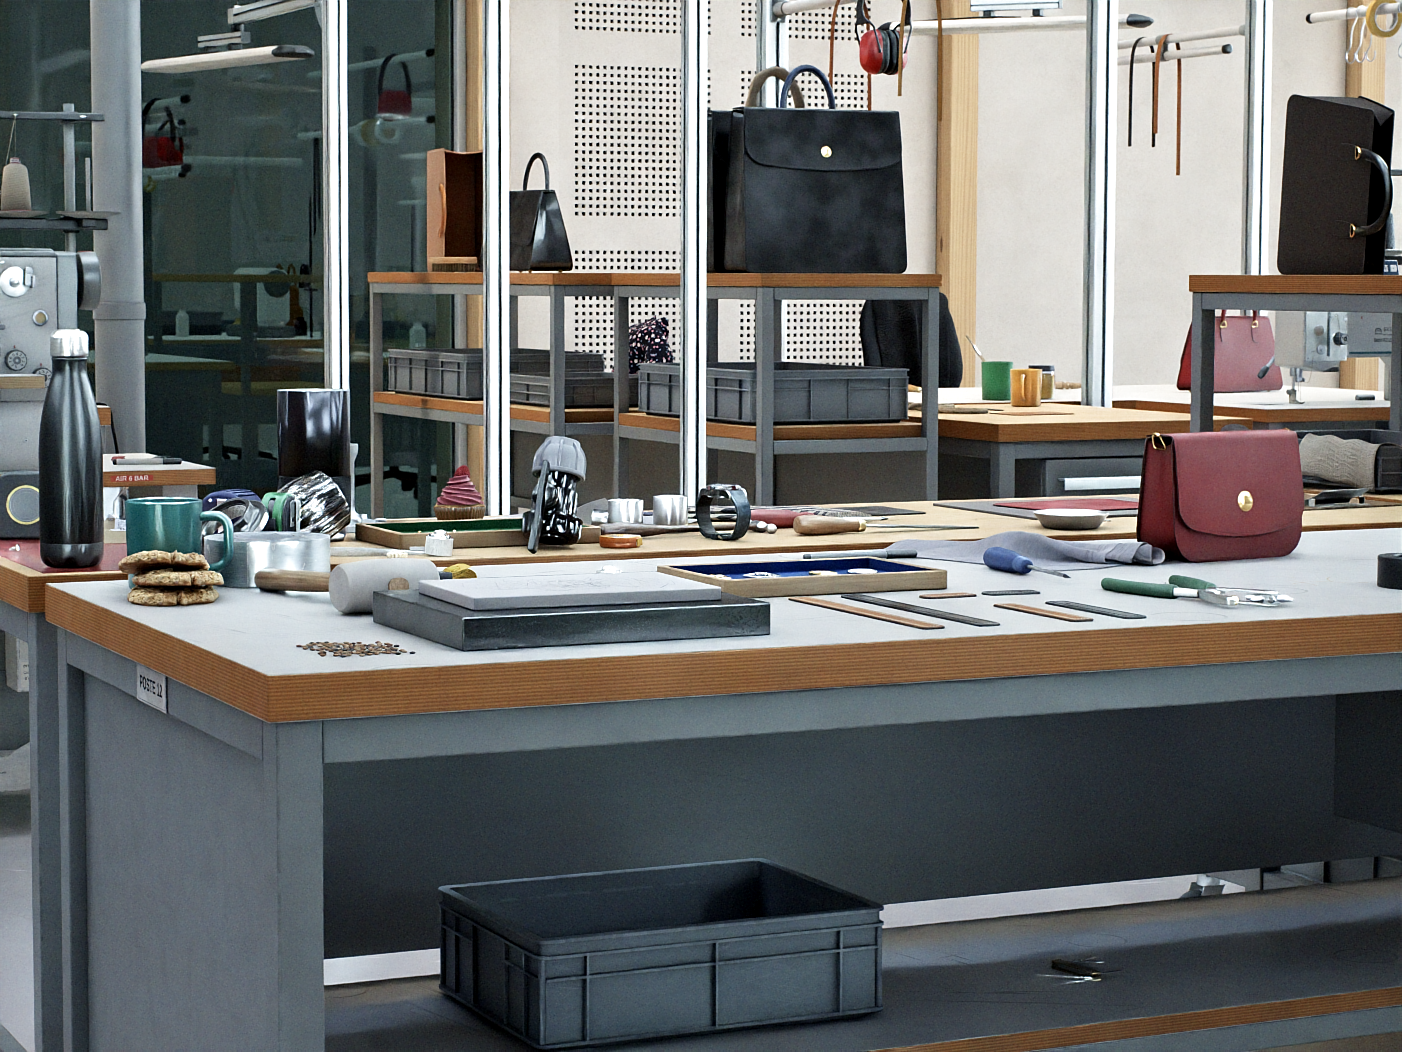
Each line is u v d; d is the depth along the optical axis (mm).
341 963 4759
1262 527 3497
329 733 2506
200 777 2762
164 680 2787
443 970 3294
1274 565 3423
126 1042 3044
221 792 2700
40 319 5881
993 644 2756
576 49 9761
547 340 9795
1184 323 10843
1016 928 3643
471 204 8422
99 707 3101
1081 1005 3260
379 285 8259
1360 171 4808
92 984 3168
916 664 2723
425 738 2543
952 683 2758
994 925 3660
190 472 5970
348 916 3474
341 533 3720
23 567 3355
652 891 3394
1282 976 3398
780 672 2665
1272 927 3653
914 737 3776
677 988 3102
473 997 3209
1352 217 4830
